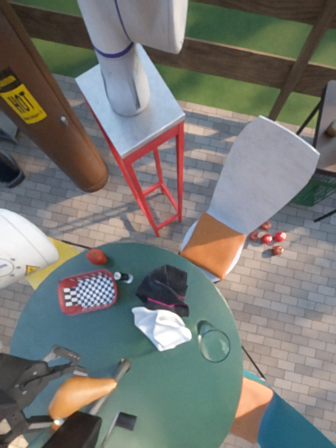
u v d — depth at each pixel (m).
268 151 0.401
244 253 1.168
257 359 1.126
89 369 0.424
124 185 1.209
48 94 0.675
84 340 0.428
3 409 0.110
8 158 1.191
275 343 1.130
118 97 0.413
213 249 0.659
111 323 0.429
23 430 0.171
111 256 0.439
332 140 0.737
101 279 0.432
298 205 1.181
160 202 1.197
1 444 0.155
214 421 0.412
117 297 0.433
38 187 1.218
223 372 0.418
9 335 1.161
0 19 0.492
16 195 1.217
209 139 1.218
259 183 0.487
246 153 0.433
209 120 1.226
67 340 0.429
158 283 0.383
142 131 0.452
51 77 0.682
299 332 1.132
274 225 1.175
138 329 0.427
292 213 1.178
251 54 0.943
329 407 1.102
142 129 0.452
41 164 1.227
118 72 0.371
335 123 0.696
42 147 0.834
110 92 0.411
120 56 0.347
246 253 1.168
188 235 0.715
